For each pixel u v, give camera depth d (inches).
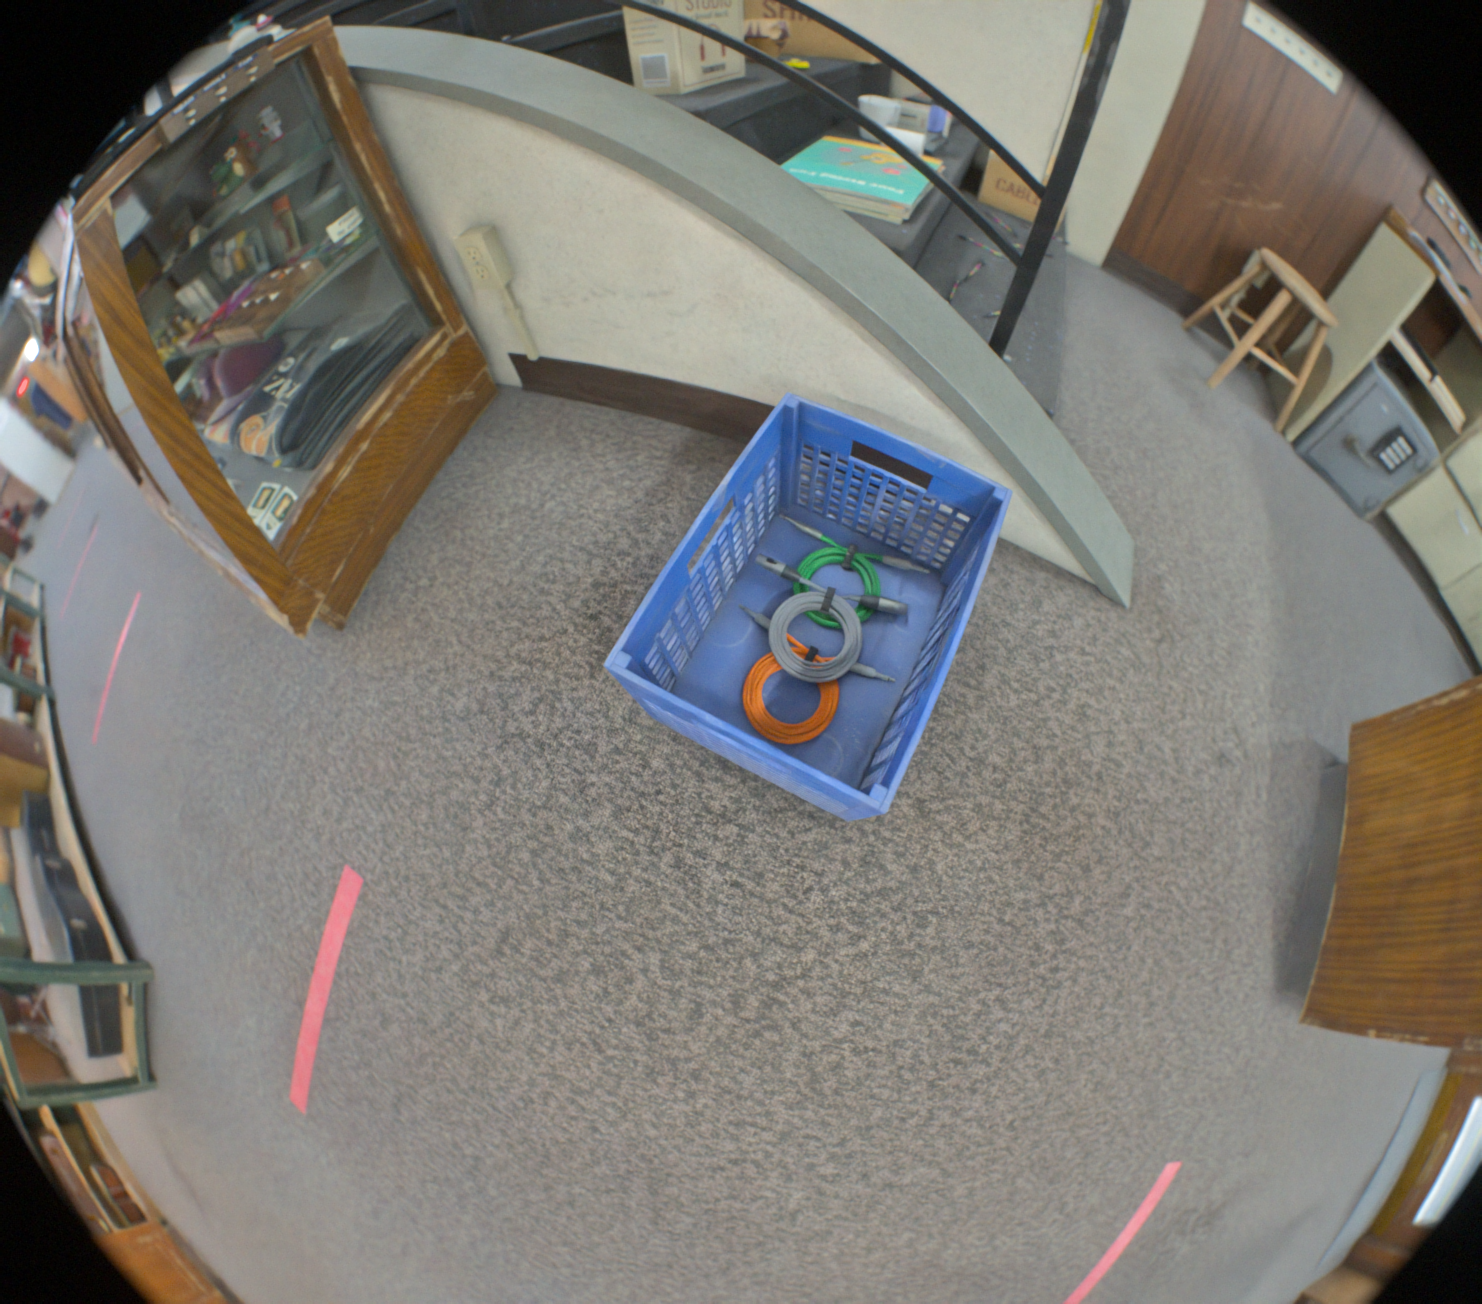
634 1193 21.40
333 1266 15.67
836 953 25.38
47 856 16.31
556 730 28.62
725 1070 23.74
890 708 28.16
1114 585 29.04
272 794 27.60
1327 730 27.36
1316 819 25.43
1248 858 25.37
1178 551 31.33
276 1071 21.83
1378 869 16.83
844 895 26.17
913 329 21.01
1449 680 27.91
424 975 24.86
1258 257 25.41
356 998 24.17
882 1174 21.65
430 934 25.54
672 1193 21.46
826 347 23.60
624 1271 19.39
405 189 16.90
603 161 15.46
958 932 25.45
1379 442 24.07
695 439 33.62
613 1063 23.81
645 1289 18.93
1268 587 30.69
